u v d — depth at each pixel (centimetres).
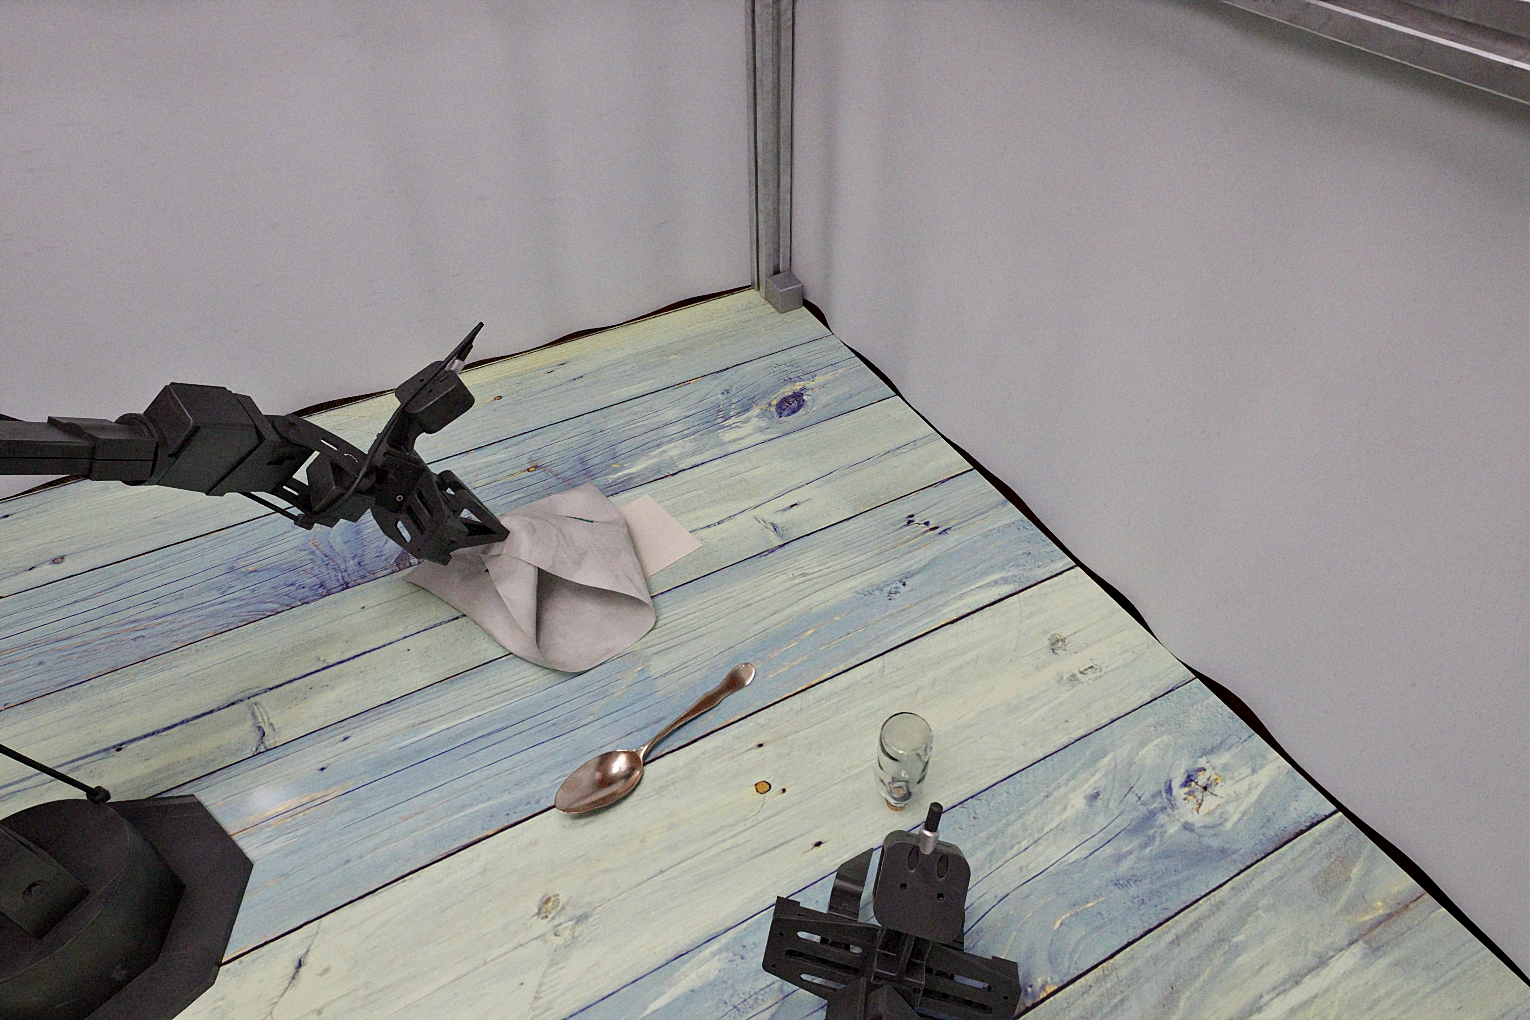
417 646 88.7
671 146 116.0
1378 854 74.0
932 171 95.0
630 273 123.1
